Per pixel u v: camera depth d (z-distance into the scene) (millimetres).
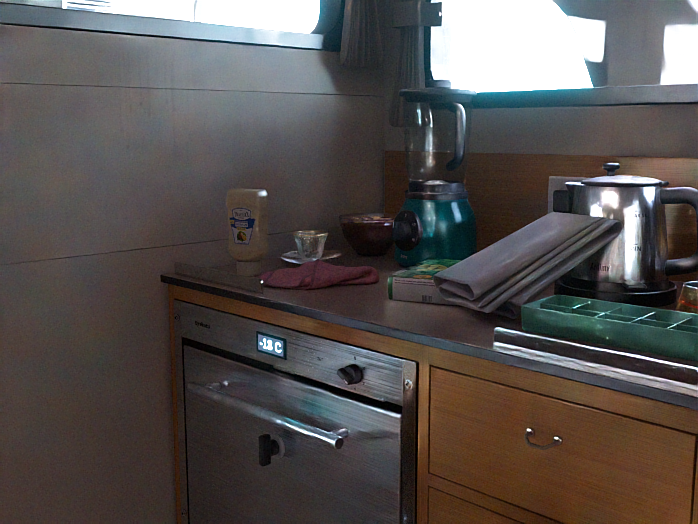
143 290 1453
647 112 1391
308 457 1230
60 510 1391
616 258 1169
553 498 931
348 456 1166
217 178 1534
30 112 1282
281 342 1243
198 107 1488
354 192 1780
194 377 1428
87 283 1379
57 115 1312
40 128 1295
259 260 1451
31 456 1345
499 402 970
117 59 1371
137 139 1412
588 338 981
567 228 1135
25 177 1287
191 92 1475
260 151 1595
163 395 1506
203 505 1454
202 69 1485
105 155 1375
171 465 1535
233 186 1561
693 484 815
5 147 1261
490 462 990
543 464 936
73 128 1332
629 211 1164
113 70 1368
